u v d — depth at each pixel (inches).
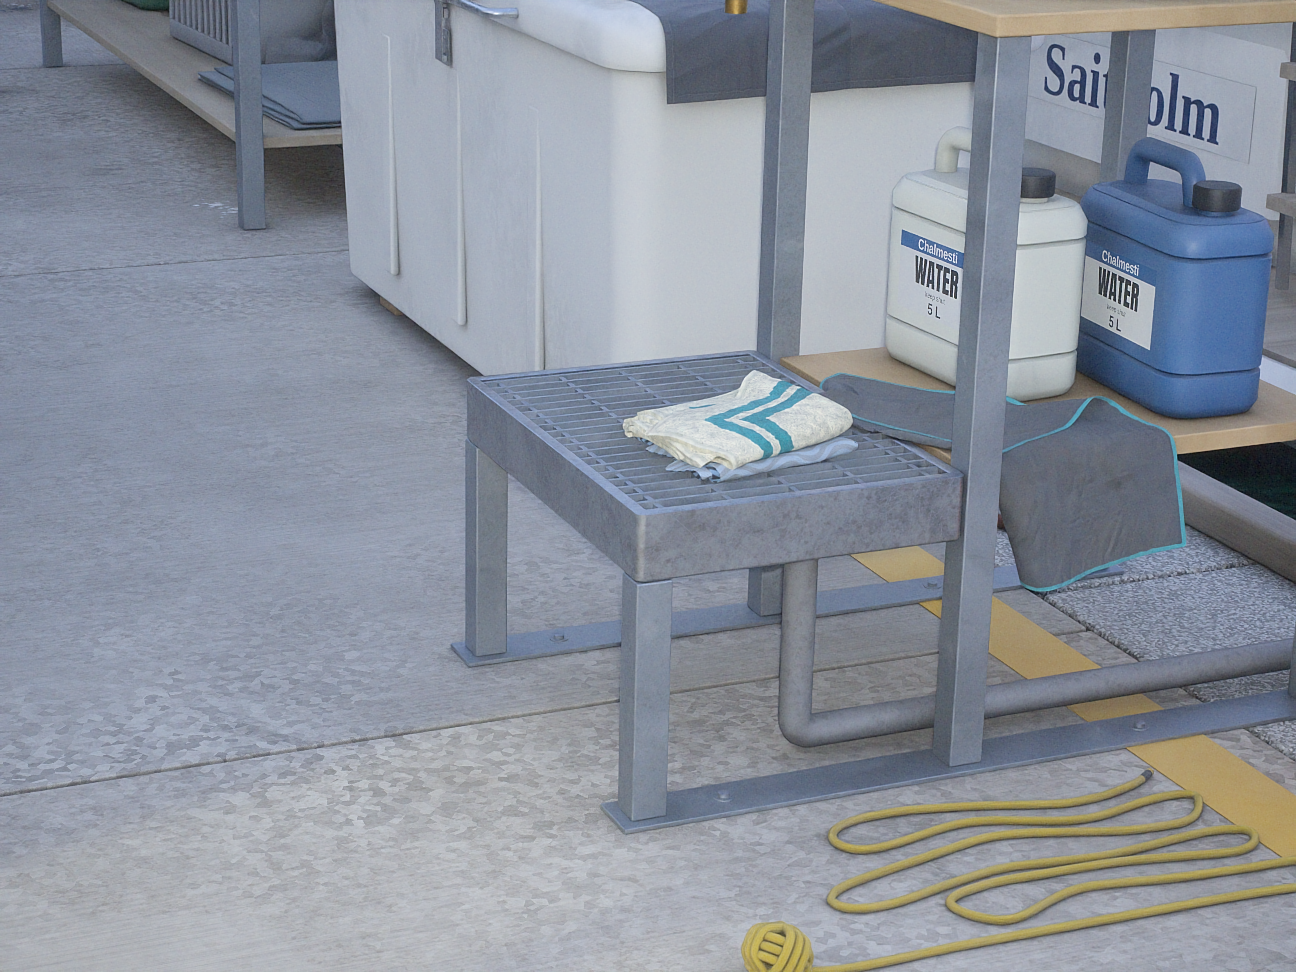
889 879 89.18
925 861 90.35
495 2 129.79
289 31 204.95
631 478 92.63
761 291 107.97
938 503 93.57
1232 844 92.37
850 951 84.33
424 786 95.35
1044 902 87.24
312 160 201.42
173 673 104.85
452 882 88.25
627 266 121.41
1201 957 84.53
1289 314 178.47
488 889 87.82
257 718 100.82
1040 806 94.58
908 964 83.61
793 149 105.32
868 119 123.04
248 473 129.02
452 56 138.83
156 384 143.23
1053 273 100.86
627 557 90.11
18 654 106.39
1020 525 95.97
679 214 120.73
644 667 90.70
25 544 118.69
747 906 87.09
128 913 85.71
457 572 116.48
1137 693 103.36
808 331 125.69
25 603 111.77
